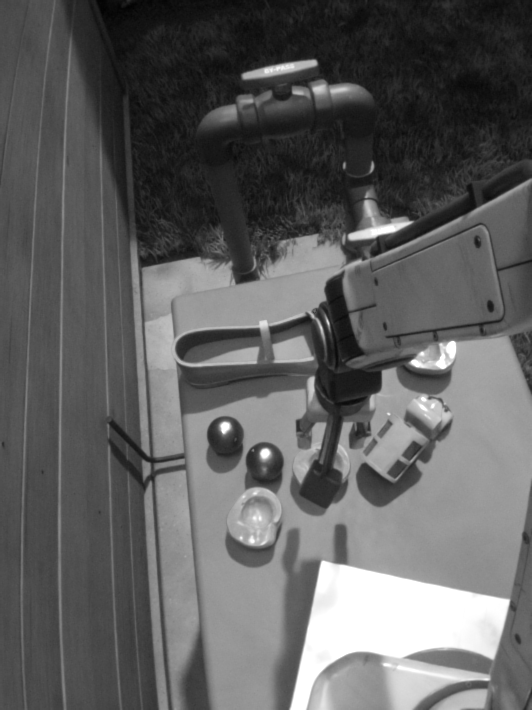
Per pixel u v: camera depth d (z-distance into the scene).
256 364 0.723
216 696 0.598
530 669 0.214
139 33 2.337
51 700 0.778
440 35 2.101
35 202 1.091
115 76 2.042
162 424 1.538
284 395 0.740
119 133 1.944
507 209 0.184
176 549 1.390
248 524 0.651
